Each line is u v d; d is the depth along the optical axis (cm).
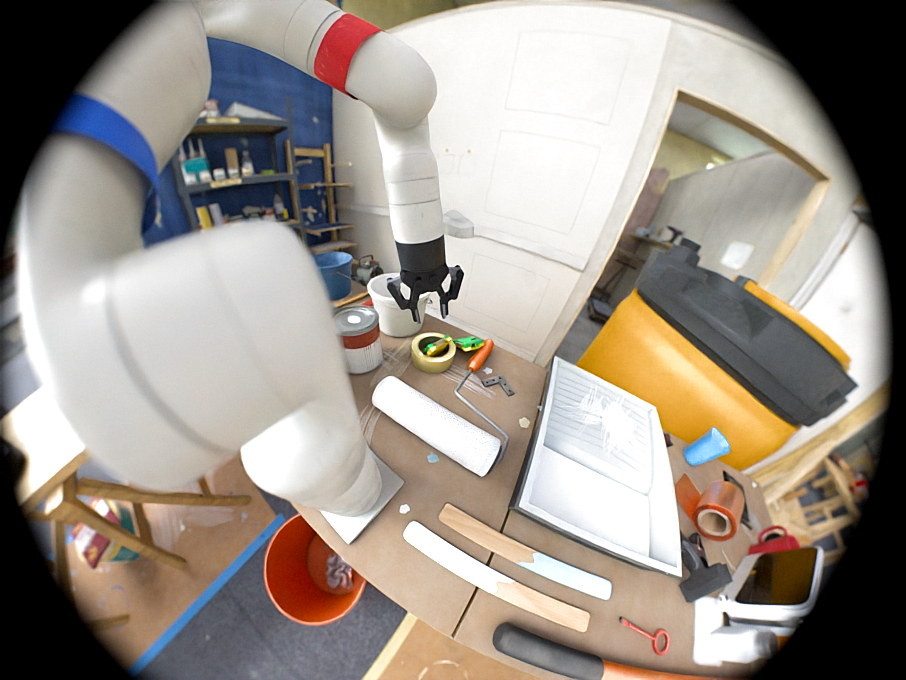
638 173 70.0
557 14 37.9
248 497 68.6
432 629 47.3
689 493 26.5
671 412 48.2
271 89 80.7
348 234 206.6
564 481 28.8
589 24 35.5
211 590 36.3
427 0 92.6
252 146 97.7
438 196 22.5
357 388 39.8
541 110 75.7
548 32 46.5
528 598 17.1
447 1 103.3
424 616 15.5
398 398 32.4
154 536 38.6
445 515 24.9
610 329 80.6
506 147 96.9
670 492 22.1
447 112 97.9
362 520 22.5
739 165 67.6
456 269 32.7
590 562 20.2
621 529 22.3
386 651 39.2
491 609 16.4
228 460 78.6
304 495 10.7
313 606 39.3
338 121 132.5
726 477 27.3
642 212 243.6
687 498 25.8
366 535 21.8
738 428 31.2
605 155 74.0
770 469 36.1
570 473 29.9
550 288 131.9
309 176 150.1
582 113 67.1
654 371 53.9
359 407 36.7
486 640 13.6
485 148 102.7
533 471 25.2
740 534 17.1
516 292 147.2
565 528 19.6
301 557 56.0
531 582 18.9
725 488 20.3
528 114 80.1
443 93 90.8
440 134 108.9
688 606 11.6
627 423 35.2
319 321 6.6
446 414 31.3
